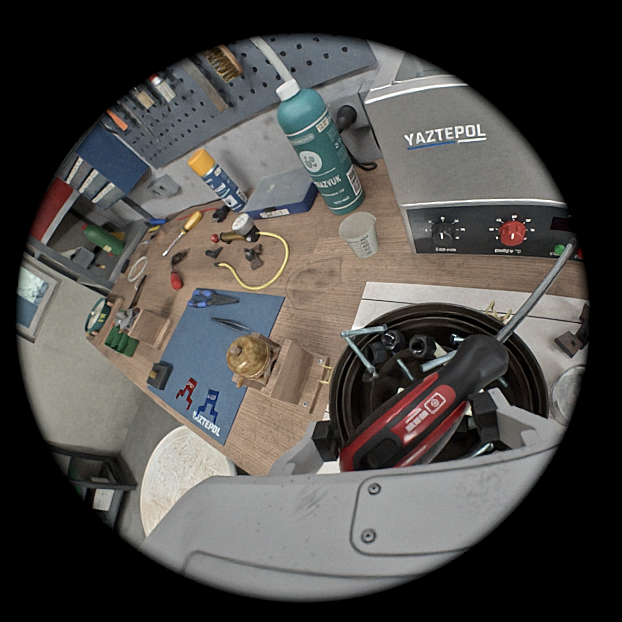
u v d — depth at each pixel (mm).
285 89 333
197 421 473
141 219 1295
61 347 1614
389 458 112
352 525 70
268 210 625
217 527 86
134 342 728
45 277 1490
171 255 899
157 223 1116
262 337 380
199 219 901
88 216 1585
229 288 614
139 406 2140
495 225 271
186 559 75
